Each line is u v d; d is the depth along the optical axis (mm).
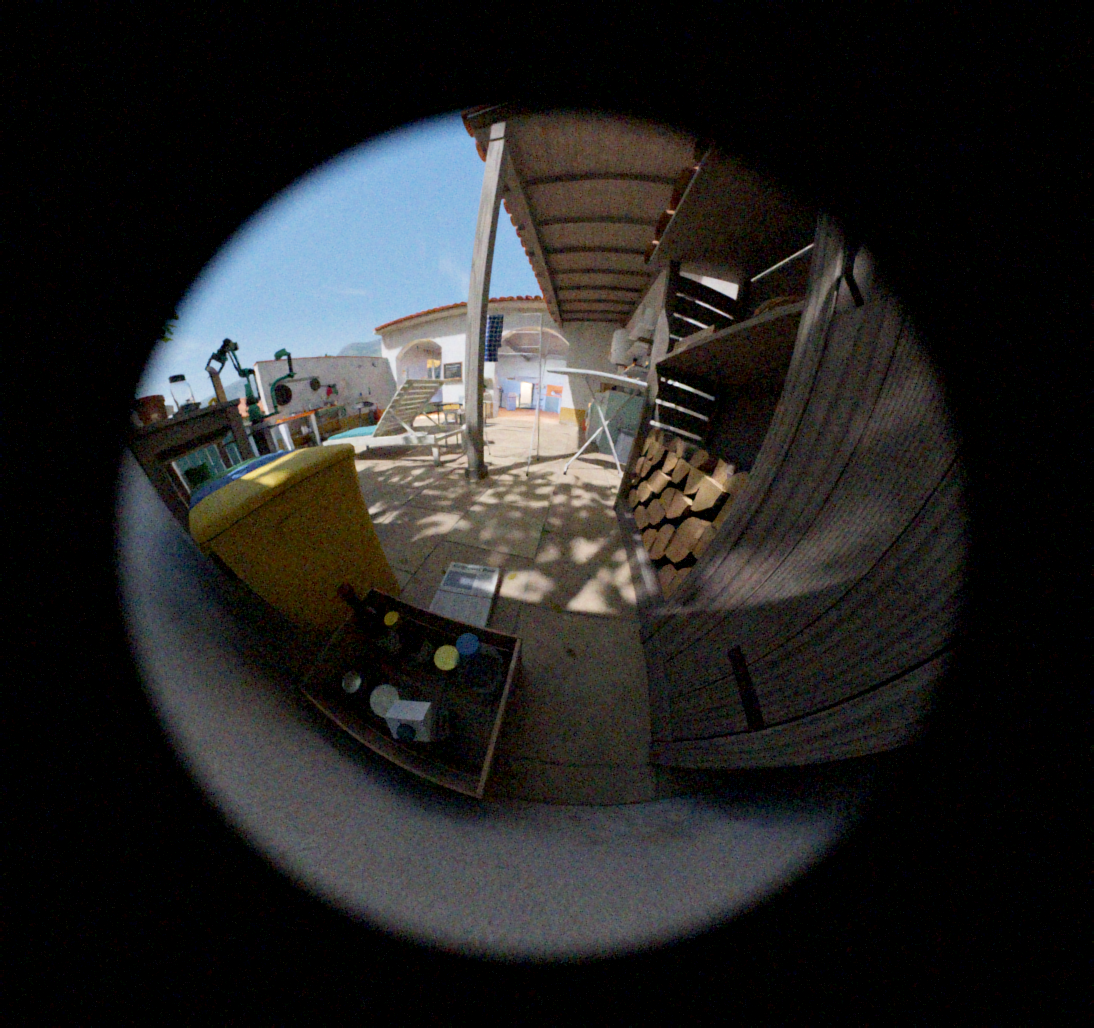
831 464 100
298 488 217
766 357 232
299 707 160
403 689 370
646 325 1481
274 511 174
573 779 262
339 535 340
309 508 244
